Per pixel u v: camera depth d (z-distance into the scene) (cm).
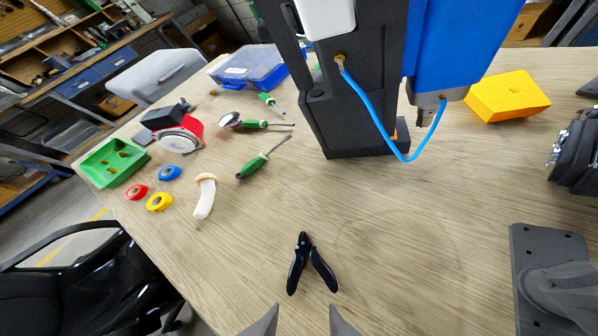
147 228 50.7
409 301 28.1
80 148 238.5
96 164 77.6
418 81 25.1
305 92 30.2
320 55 22.2
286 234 39.0
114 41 225.1
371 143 38.0
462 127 41.5
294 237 38.2
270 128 59.9
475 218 31.5
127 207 57.7
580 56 43.2
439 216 33.2
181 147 59.6
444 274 28.7
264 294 34.0
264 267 36.6
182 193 54.5
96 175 71.1
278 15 21.1
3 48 196.5
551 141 34.9
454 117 43.5
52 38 222.7
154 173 63.6
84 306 75.8
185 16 274.1
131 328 60.2
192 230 46.2
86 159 76.6
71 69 200.1
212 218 46.5
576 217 28.1
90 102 269.5
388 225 34.6
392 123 32.5
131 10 220.1
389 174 40.1
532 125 37.5
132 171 66.4
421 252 31.0
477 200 32.9
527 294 24.1
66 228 80.4
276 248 38.0
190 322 106.2
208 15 290.2
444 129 42.5
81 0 216.7
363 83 25.4
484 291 26.5
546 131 36.1
